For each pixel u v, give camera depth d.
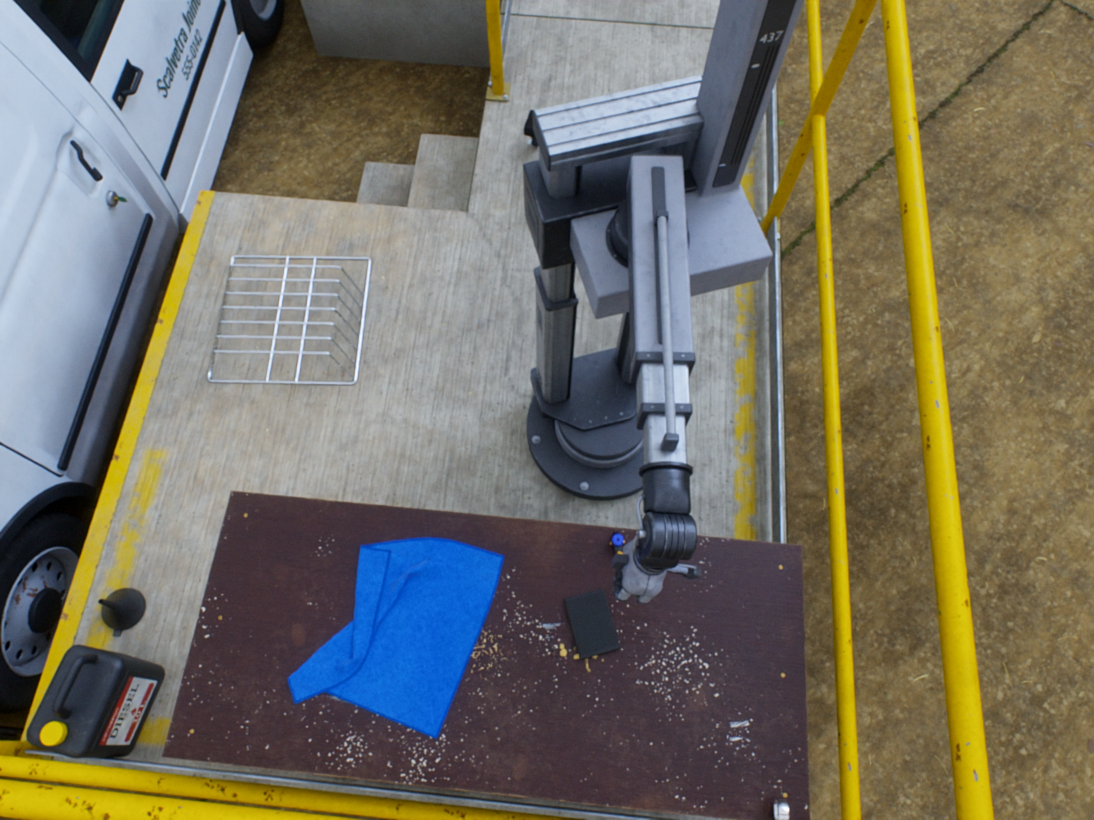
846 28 2.083
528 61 3.221
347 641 1.559
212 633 1.572
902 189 1.611
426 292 2.800
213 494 2.514
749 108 1.360
